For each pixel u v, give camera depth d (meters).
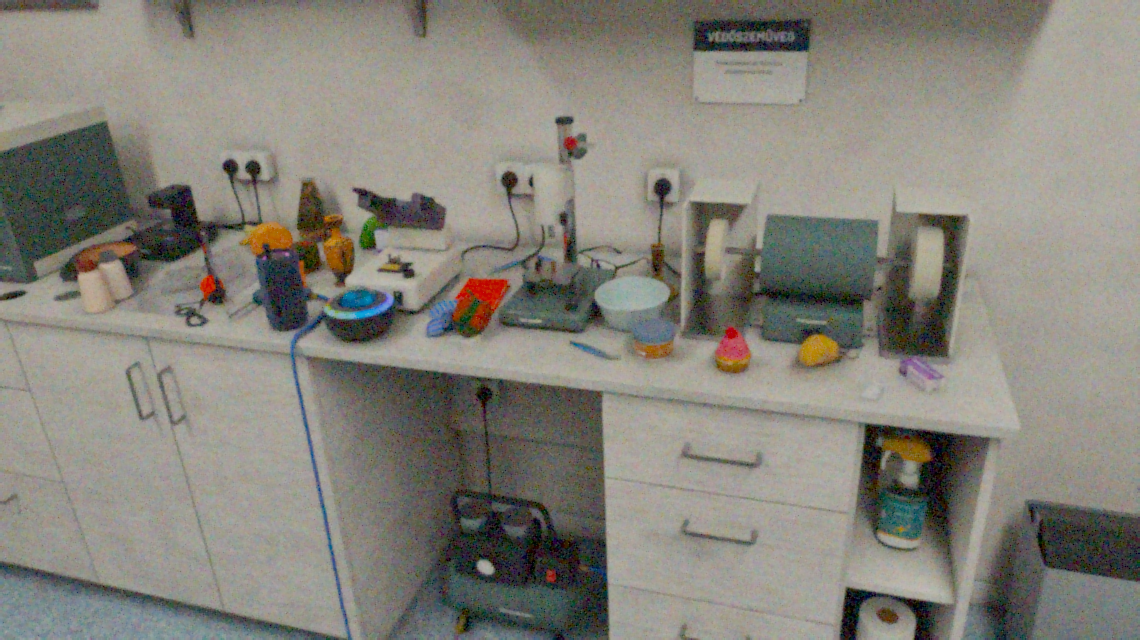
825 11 1.737
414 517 2.272
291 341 1.699
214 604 2.177
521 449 2.456
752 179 1.927
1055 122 1.698
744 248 1.644
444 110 2.081
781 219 1.586
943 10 1.674
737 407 1.481
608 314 1.669
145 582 2.227
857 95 1.786
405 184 2.201
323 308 1.713
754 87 1.837
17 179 2.004
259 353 1.763
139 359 1.878
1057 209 1.764
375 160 2.197
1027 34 1.649
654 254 1.799
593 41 1.903
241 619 2.273
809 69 1.793
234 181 2.358
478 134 2.081
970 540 1.476
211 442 1.922
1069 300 1.833
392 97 2.107
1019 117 1.713
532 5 1.909
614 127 1.971
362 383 1.951
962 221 1.521
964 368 1.504
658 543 1.661
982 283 1.873
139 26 2.238
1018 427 1.332
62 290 2.014
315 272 2.050
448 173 2.150
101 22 2.268
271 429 1.847
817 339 1.504
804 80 1.801
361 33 2.060
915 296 1.533
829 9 1.733
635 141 1.971
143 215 2.508
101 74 2.339
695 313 1.726
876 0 1.701
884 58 1.741
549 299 1.751
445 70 2.036
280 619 2.122
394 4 2.004
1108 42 1.615
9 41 2.385
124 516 2.134
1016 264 1.835
